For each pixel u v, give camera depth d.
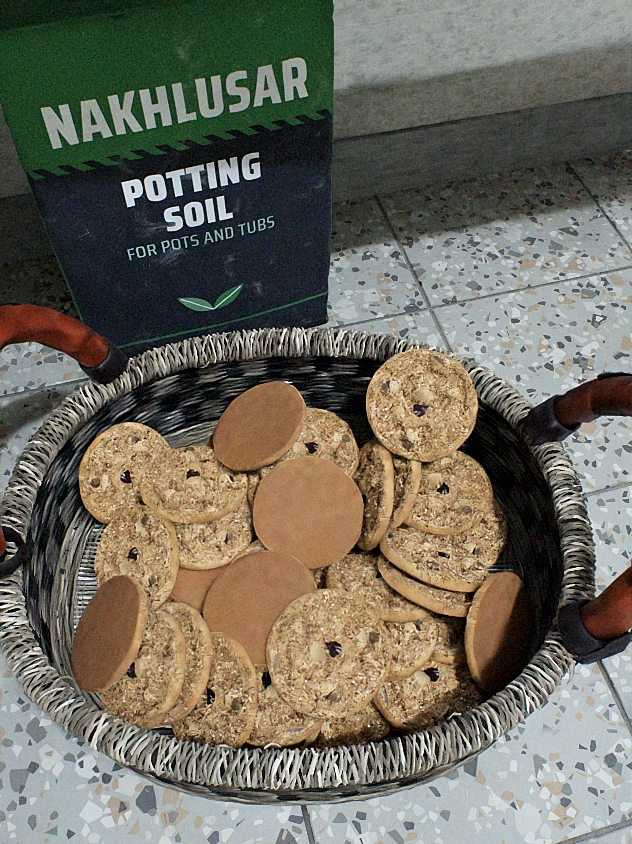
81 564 0.645
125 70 0.526
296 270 0.726
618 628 0.461
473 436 0.668
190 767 0.448
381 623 0.543
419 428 0.606
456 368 0.607
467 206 0.913
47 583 0.611
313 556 0.607
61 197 0.582
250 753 0.456
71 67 0.513
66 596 0.629
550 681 0.475
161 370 0.627
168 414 0.686
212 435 0.692
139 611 0.556
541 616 0.607
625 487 0.694
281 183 0.639
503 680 0.568
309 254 0.717
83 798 0.551
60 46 0.502
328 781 0.446
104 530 0.635
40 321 0.531
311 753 0.454
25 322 0.520
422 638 0.559
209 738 0.538
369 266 0.857
